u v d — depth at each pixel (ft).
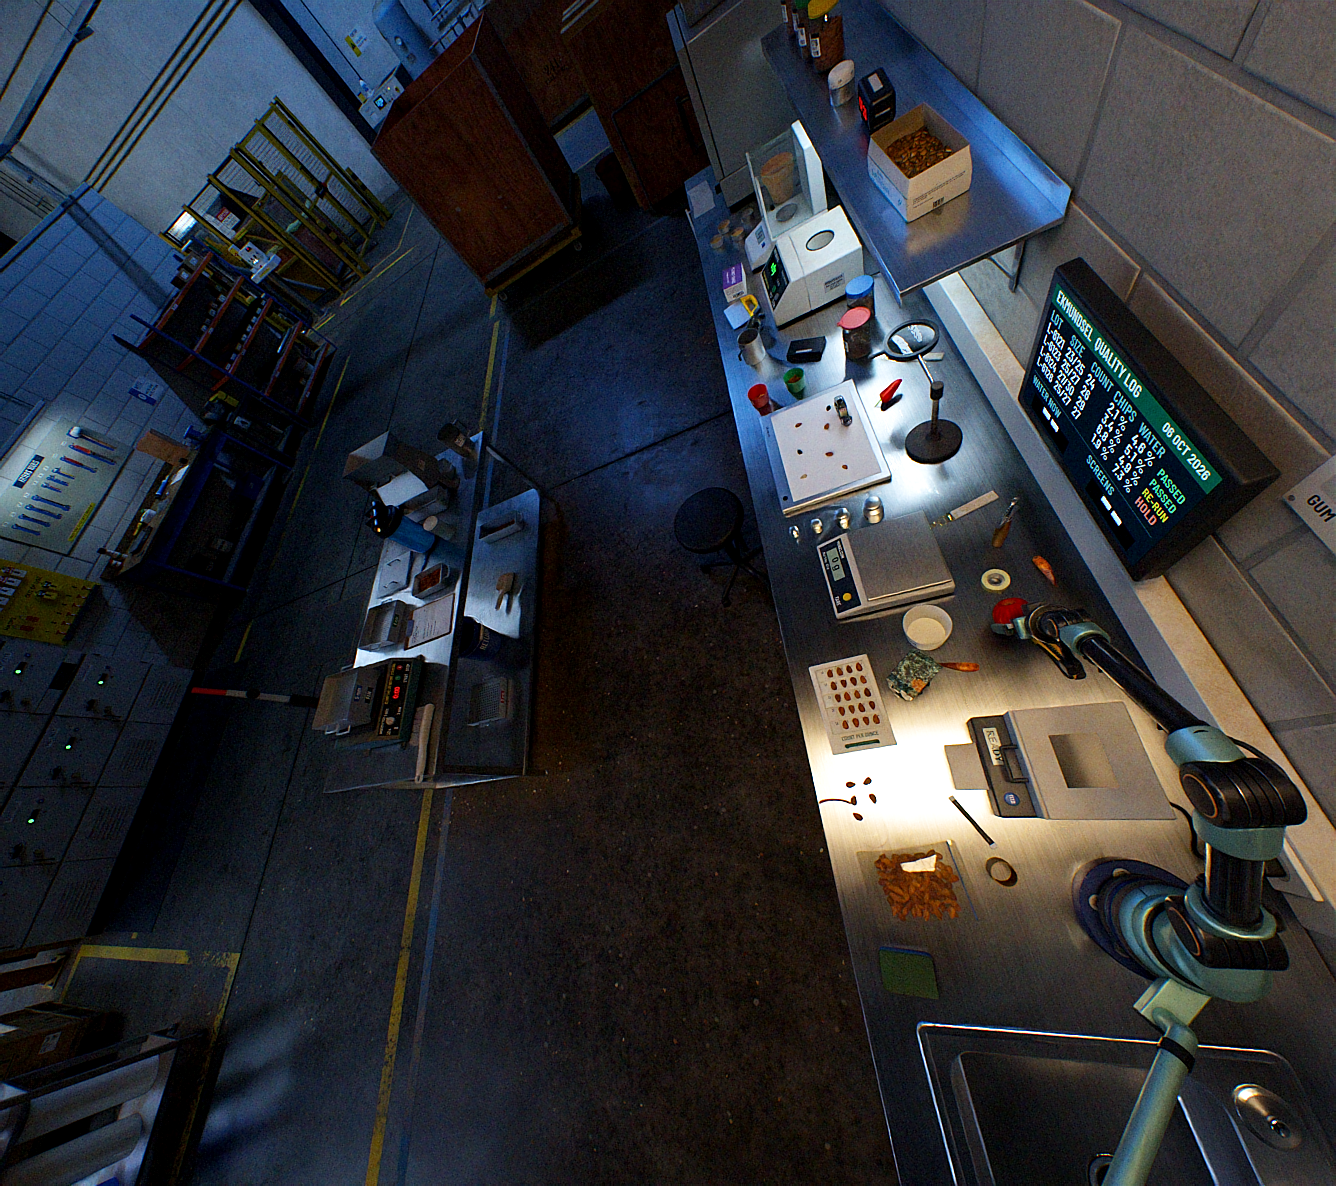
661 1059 5.754
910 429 4.291
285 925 9.636
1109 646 2.051
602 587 9.264
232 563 17.353
